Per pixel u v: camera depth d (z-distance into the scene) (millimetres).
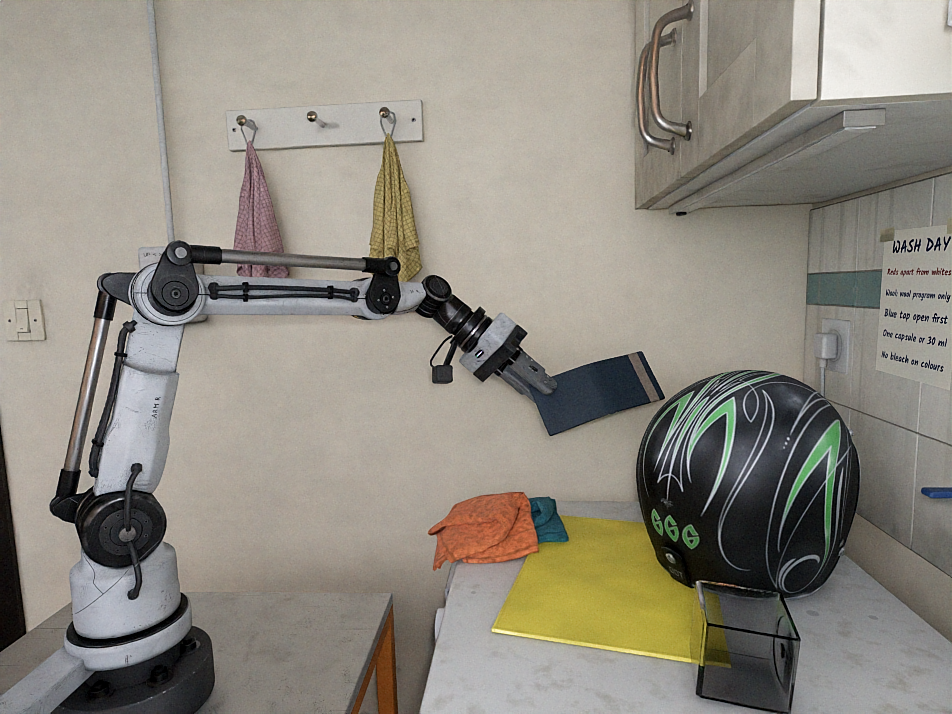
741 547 680
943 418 706
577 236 1070
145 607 622
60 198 1147
